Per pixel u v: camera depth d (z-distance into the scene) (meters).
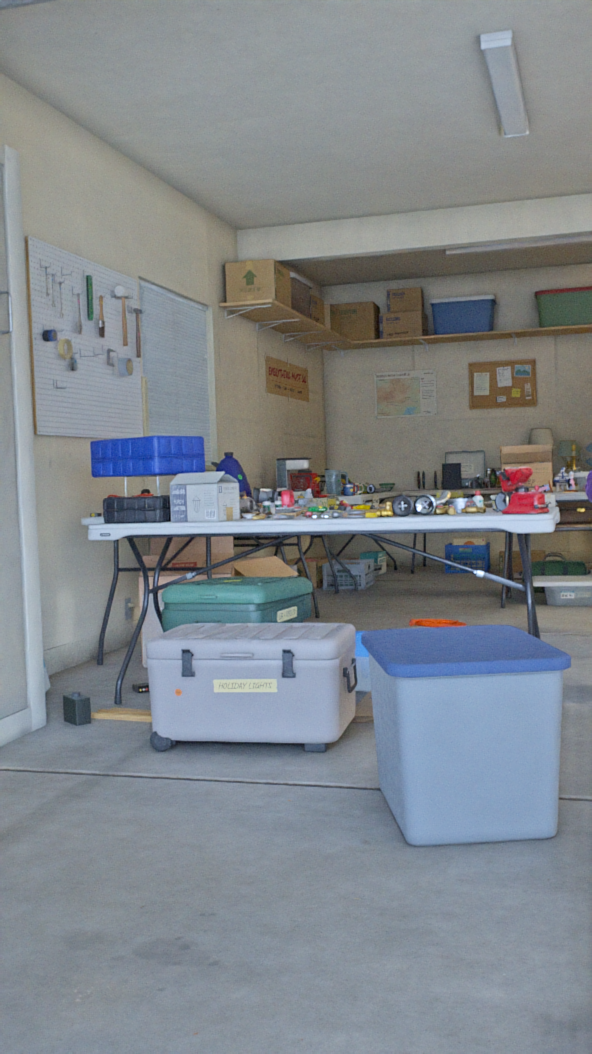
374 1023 1.687
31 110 4.816
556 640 5.362
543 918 2.059
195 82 4.757
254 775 3.117
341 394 10.015
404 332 9.460
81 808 2.857
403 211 7.235
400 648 2.654
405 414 9.850
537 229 7.031
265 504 4.443
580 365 9.389
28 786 3.083
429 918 2.077
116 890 2.274
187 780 3.114
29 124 4.796
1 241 3.636
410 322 9.436
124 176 5.776
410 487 9.882
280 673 3.307
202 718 3.378
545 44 4.464
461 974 1.842
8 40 4.240
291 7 4.029
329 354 10.025
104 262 5.516
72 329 5.108
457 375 9.699
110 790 3.015
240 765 3.231
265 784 3.022
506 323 9.548
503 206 7.083
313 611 6.838
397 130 5.519
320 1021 1.699
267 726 3.332
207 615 4.168
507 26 4.270
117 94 4.871
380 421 9.925
